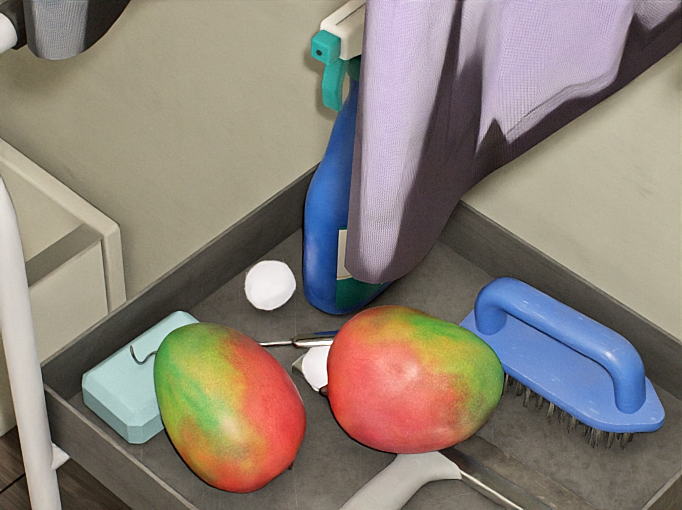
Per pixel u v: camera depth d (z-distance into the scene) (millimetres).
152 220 1852
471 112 674
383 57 591
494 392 1161
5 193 1026
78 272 1854
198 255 1266
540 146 1337
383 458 1207
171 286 1260
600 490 1194
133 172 1824
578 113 747
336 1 1419
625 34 734
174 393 1129
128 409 1188
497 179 1397
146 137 1764
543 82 710
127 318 1237
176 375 1129
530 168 1360
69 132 1877
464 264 1339
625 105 1247
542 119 727
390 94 602
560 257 1394
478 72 662
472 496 1187
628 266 1341
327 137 1535
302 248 1346
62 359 1201
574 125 1297
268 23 1504
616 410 1198
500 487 1178
